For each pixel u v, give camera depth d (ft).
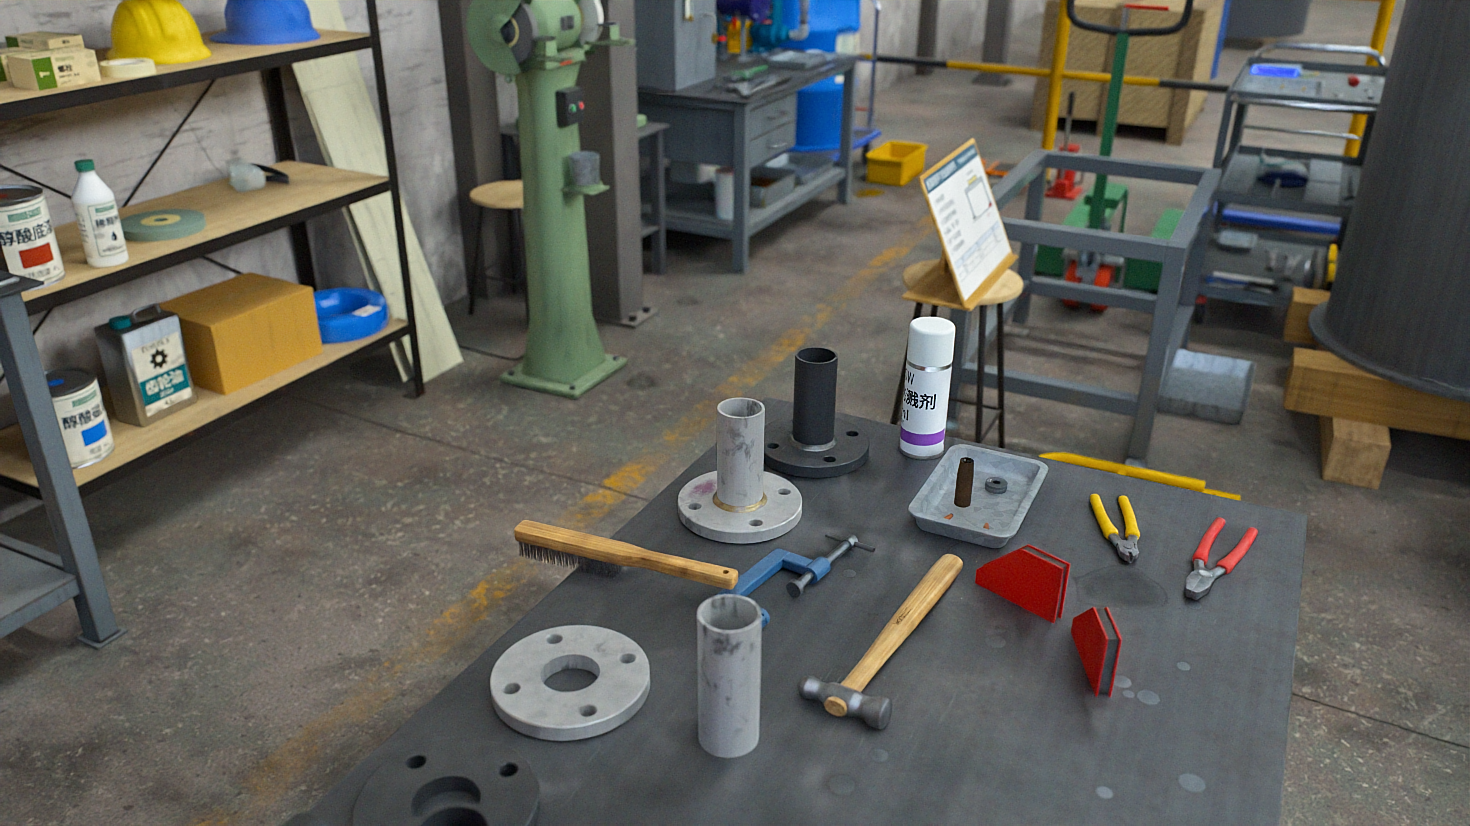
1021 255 13.167
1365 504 10.102
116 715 7.524
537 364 12.140
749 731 3.631
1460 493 10.291
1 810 6.780
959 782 3.557
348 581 8.910
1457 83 9.322
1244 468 10.670
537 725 3.679
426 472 10.461
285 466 10.537
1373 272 10.358
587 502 10.011
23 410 7.361
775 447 5.437
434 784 3.467
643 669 3.929
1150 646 4.173
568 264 11.688
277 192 10.400
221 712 7.559
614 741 3.706
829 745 3.698
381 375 12.352
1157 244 9.723
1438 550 9.447
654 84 14.919
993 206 9.772
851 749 3.683
